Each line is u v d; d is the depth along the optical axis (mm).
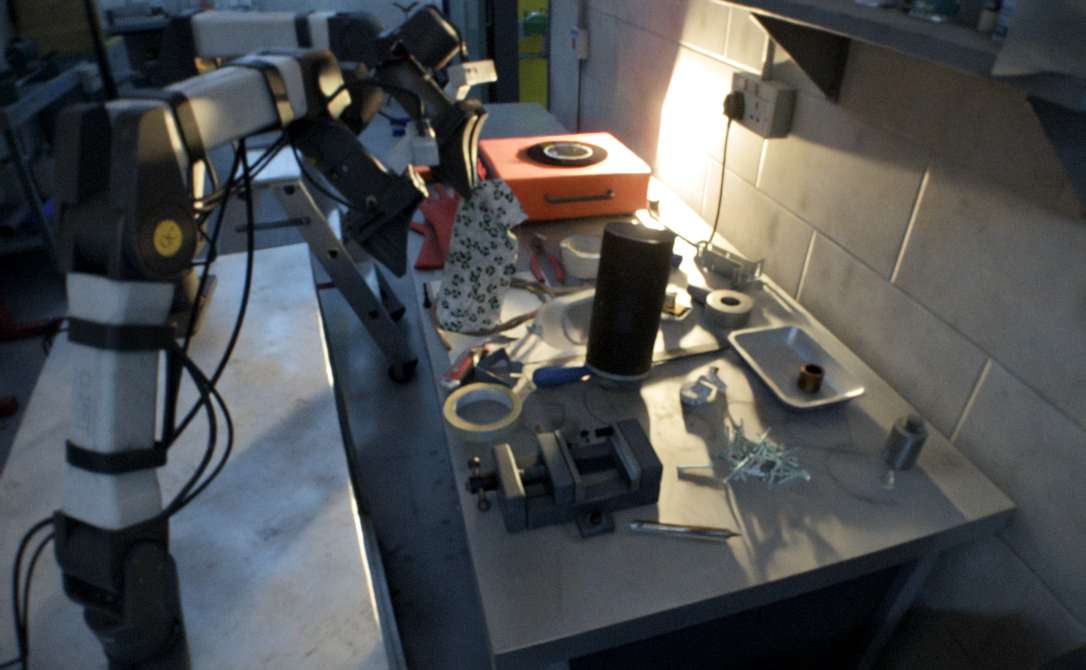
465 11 3269
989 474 807
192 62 772
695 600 648
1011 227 720
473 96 3737
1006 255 733
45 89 2574
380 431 2117
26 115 2397
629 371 893
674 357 987
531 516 696
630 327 861
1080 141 544
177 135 457
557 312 953
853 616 942
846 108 954
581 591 651
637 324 860
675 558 689
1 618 553
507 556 682
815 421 888
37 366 2322
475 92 3648
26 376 2268
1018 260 718
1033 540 751
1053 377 697
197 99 475
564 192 1351
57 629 553
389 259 776
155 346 473
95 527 480
